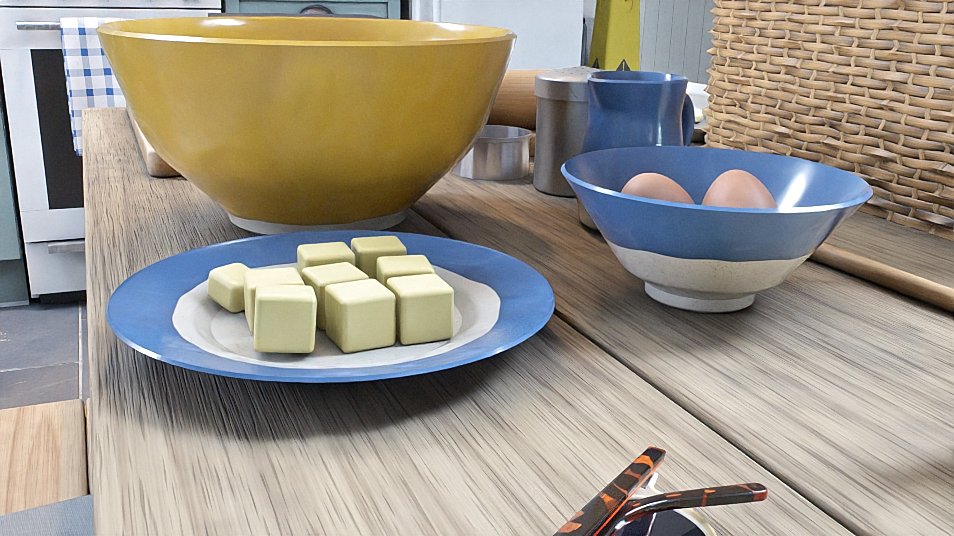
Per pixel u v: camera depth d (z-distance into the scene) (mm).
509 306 424
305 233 512
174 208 645
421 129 522
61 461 893
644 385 384
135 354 401
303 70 474
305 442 330
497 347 366
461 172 768
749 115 792
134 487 299
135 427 338
